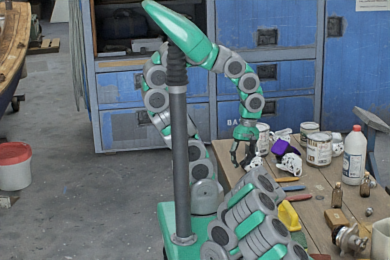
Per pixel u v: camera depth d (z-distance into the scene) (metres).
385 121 4.932
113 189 4.186
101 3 4.795
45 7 11.553
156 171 4.443
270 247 1.317
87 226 3.716
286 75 4.658
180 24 1.623
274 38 4.536
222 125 4.736
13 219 3.808
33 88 6.498
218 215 1.647
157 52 1.940
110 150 4.708
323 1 4.495
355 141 2.303
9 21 5.403
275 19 4.481
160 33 5.142
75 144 4.971
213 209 2.098
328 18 4.533
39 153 4.813
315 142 2.497
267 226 1.314
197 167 2.044
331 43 4.613
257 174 1.457
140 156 4.706
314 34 4.567
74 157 4.721
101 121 4.583
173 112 1.772
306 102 4.765
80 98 6.105
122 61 4.449
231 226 1.384
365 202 2.236
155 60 1.909
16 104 5.713
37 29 8.093
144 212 3.869
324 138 2.512
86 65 4.725
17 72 3.921
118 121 4.602
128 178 4.344
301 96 4.740
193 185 2.057
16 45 4.497
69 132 5.230
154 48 4.560
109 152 4.745
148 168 4.495
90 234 3.625
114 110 4.566
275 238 1.305
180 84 1.731
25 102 6.052
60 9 9.947
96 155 4.747
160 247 3.474
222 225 1.647
